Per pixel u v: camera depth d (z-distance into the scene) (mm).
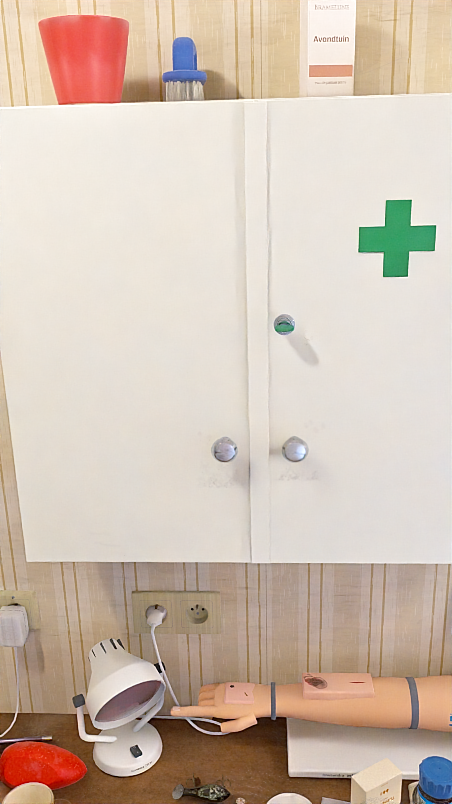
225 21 1036
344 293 934
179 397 989
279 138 880
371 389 971
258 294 935
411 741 1305
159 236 924
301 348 959
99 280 945
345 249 917
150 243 927
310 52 965
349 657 1353
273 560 1058
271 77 1055
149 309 953
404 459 1000
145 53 1054
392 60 1040
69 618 1358
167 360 974
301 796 1204
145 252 931
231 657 1366
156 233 923
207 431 1002
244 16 1033
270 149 885
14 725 1396
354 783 1176
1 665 1399
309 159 886
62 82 925
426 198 893
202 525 1047
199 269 934
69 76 917
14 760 1231
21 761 1228
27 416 1009
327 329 949
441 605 1309
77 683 1403
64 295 954
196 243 924
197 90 1031
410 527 1031
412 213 899
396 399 974
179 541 1057
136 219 919
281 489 1023
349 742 1306
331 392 975
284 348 960
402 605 1313
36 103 1083
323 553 1050
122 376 984
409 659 1347
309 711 1253
